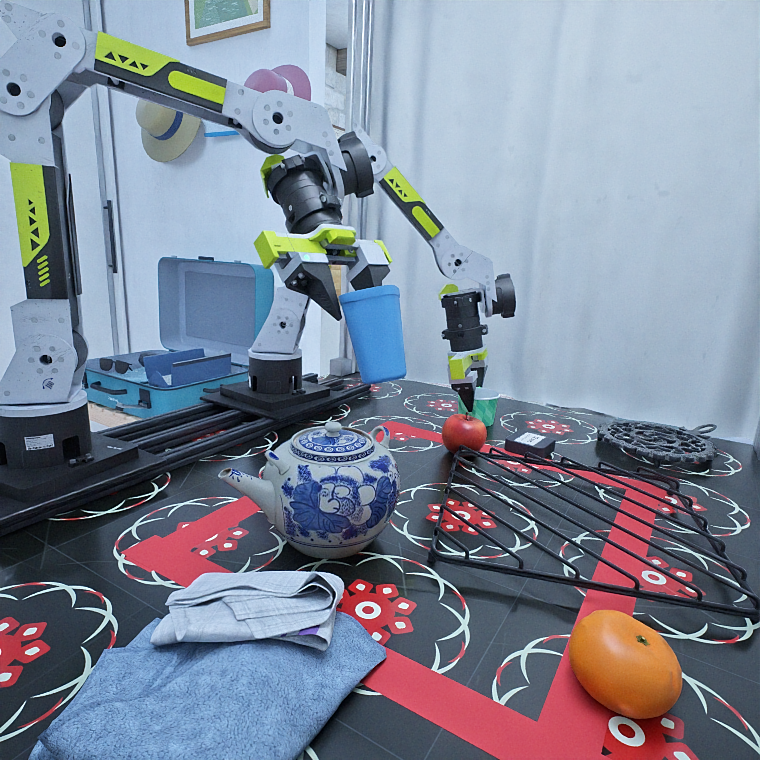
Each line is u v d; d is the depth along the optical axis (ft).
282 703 1.025
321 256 1.836
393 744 1.055
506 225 3.439
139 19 6.496
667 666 1.109
